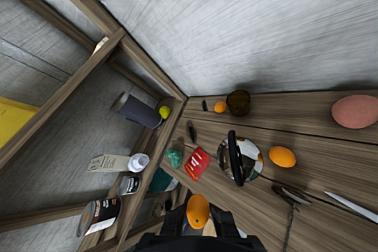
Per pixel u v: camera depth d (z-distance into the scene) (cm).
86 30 40.9
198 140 41.9
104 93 52.5
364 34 17.0
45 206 41.2
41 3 34.0
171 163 43.9
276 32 20.7
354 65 21.1
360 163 19.3
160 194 83.5
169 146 49.5
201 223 16.8
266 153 27.7
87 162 50.0
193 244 9.8
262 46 23.9
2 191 33.9
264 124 31.3
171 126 54.5
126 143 63.6
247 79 34.3
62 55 40.8
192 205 18.2
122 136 61.4
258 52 25.4
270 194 23.7
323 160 21.8
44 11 34.5
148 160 48.8
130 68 56.5
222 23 22.6
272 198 23.2
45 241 42.1
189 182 35.6
